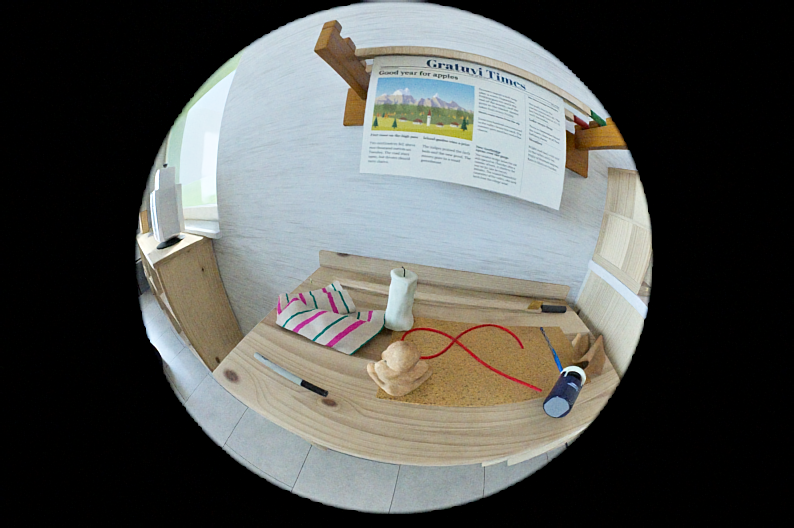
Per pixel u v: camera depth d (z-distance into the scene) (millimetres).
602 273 341
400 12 207
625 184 211
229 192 542
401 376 192
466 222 463
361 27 253
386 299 442
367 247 534
